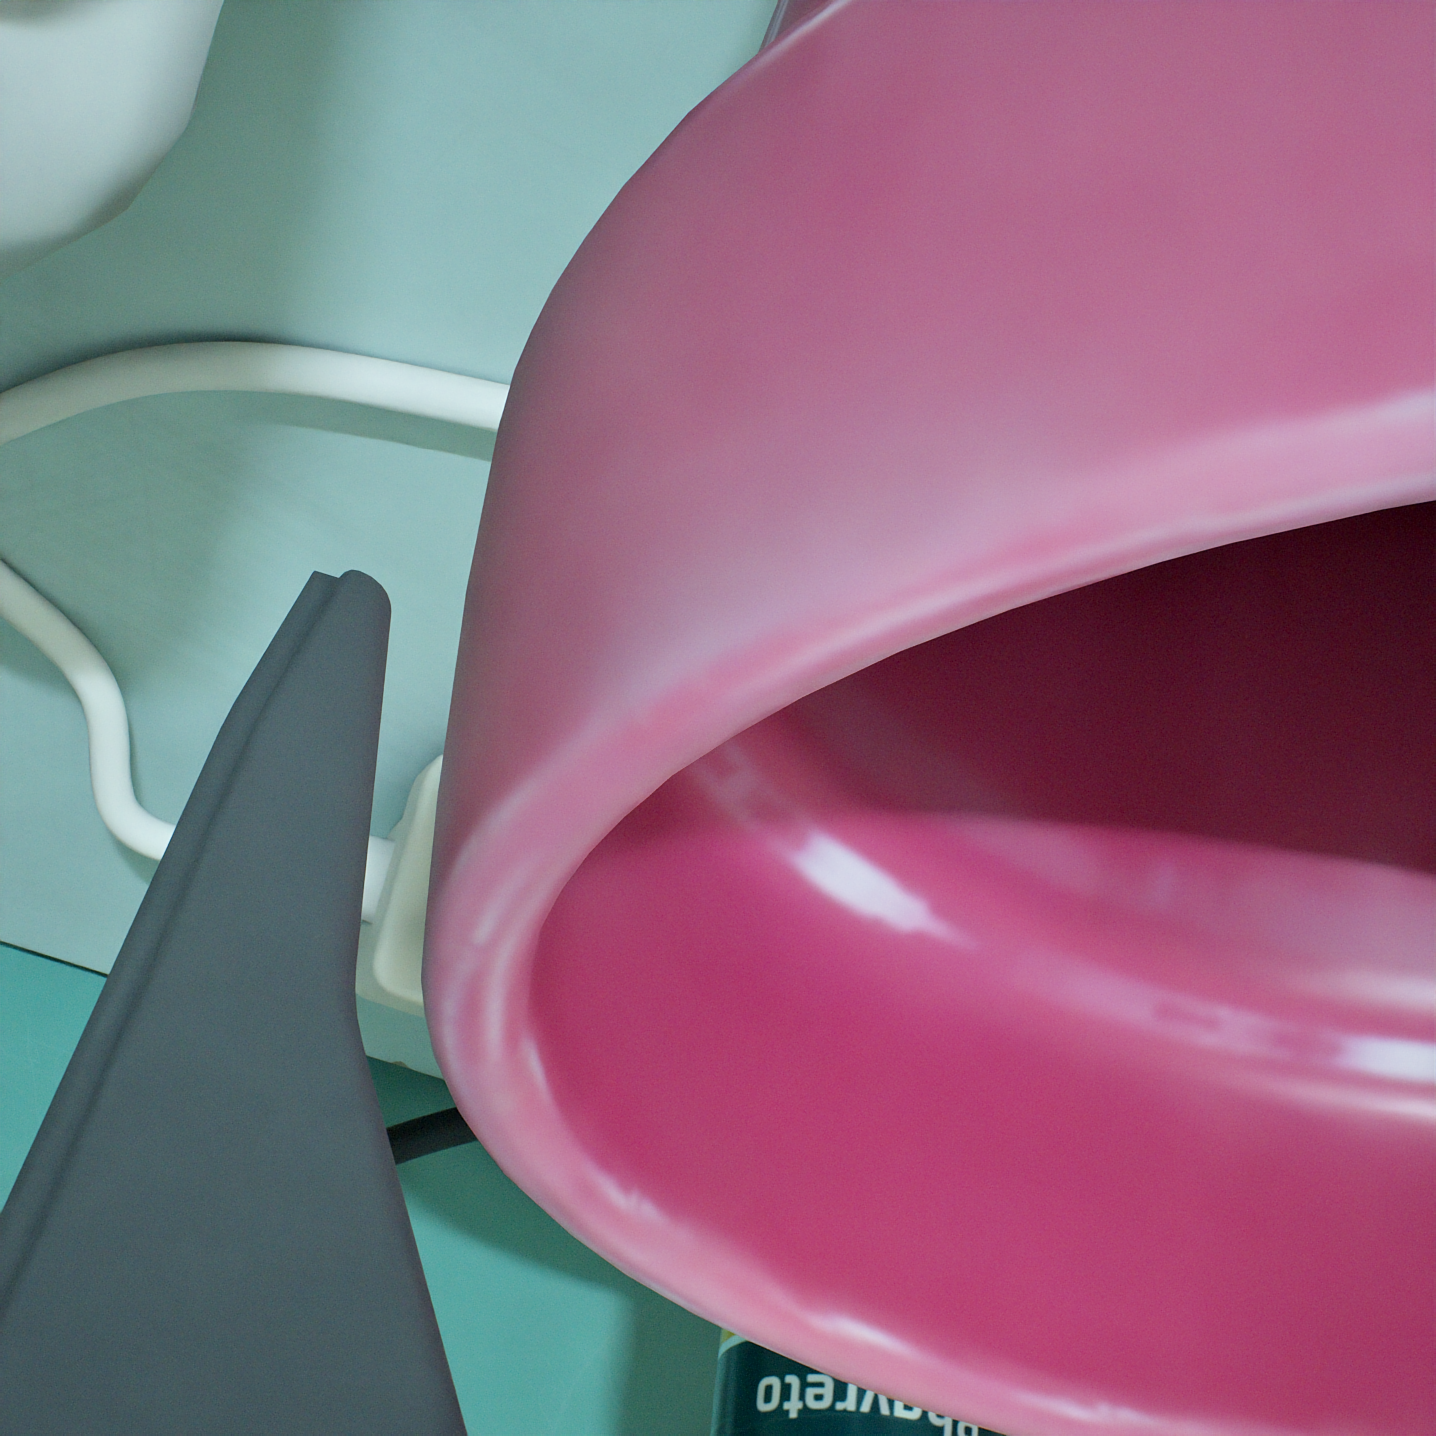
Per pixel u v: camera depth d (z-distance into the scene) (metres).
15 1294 0.073
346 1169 0.080
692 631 0.126
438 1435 0.072
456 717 0.155
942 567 0.116
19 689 0.406
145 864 0.451
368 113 0.292
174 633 0.387
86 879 0.458
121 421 0.345
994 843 0.218
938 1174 0.212
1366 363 0.107
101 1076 0.082
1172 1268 0.218
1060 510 0.113
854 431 0.122
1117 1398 0.212
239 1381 0.072
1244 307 0.111
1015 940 0.219
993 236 0.120
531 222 0.304
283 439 0.344
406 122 0.293
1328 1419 0.214
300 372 0.324
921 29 0.130
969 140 0.124
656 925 0.194
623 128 0.289
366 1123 0.082
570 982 0.176
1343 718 0.232
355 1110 0.083
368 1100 0.084
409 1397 0.073
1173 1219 0.220
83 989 0.505
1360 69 0.113
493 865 0.143
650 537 0.132
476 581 0.158
